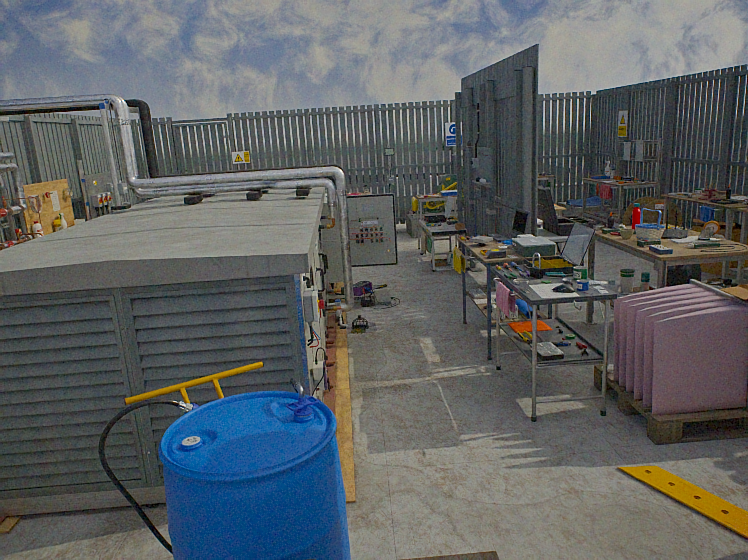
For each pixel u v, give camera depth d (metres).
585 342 3.727
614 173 9.041
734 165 6.840
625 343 3.514
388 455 3.253
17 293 2.563
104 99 4.522
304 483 1.571
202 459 1.568
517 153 5.158
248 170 5.375
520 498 2.806
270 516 1.530
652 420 3.201
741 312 3.066
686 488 2.775
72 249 2.982
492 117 6.005
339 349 4.881
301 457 1.557
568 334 3.832
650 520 2.596
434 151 10.462
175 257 2.576
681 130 7.902
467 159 7.534
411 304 6.068
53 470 2.824
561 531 2.562
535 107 4.837
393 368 4.450
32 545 2.692
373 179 10.526
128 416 2.774
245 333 2.703
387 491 2.927
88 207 7.300
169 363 2.719
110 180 7.941
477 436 3.394
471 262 7.360
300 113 10.152
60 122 7.402
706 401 3.194
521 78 5.004
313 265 3.869
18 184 5.700
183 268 2.576
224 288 2.646
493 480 2.962
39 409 2.747
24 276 2.547
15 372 2.699
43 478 2.847
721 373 3.153
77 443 2.800
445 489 2.913
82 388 2.750
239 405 1.866
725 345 3.111
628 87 9.244
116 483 1.933
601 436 3.309
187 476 1.514
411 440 3.396
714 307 3.153
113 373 2.740
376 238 6.524
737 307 3.097
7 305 2.612
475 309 5.765
